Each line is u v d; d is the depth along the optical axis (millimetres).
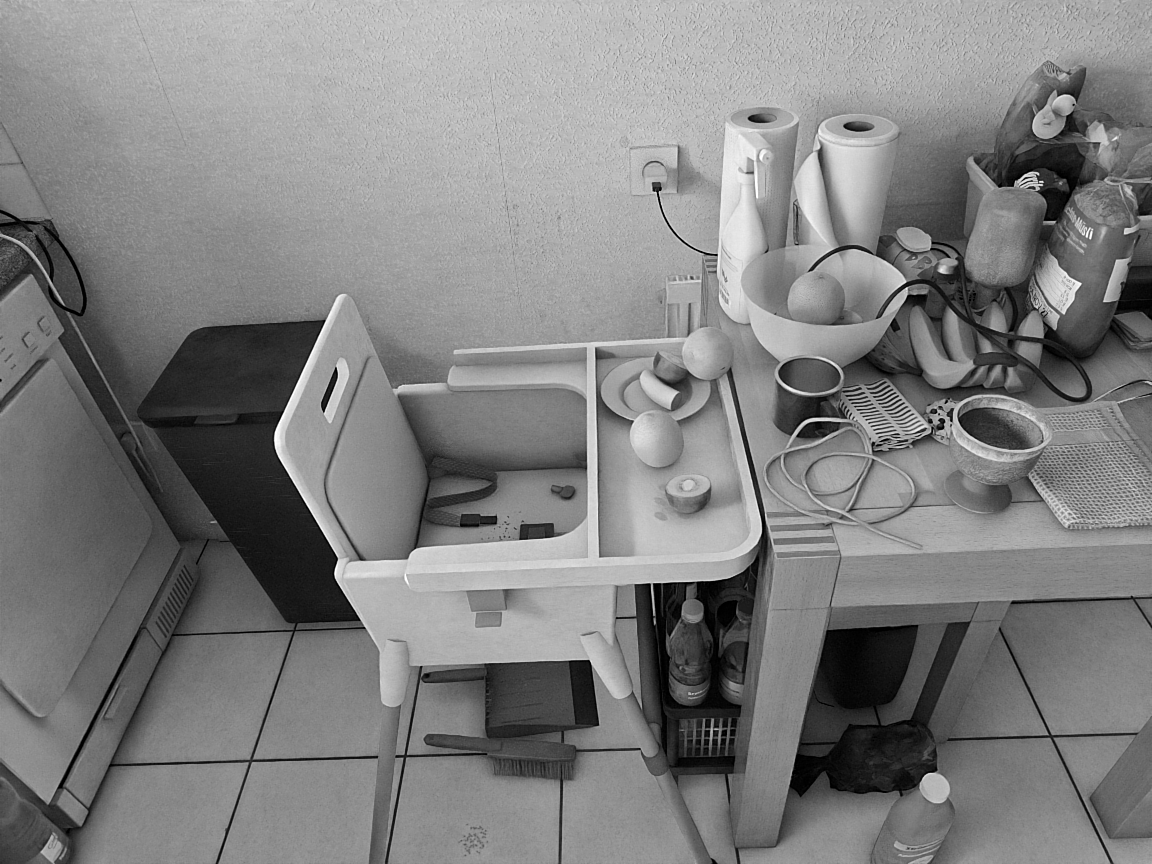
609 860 1347
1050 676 1551
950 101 1289
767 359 1141
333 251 1467
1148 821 1274
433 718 1571
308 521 1527
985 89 1277
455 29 1221
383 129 1321
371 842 1271
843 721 1509
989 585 888
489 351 1213
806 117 1306
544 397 1211
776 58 1247
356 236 1447
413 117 1308
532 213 1417
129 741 1577
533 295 1526
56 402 1399
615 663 1042
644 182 1322
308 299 1533
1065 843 1319
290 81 1272
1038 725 1477
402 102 1293
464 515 1217
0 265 1309
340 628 1755
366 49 1240
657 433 968
